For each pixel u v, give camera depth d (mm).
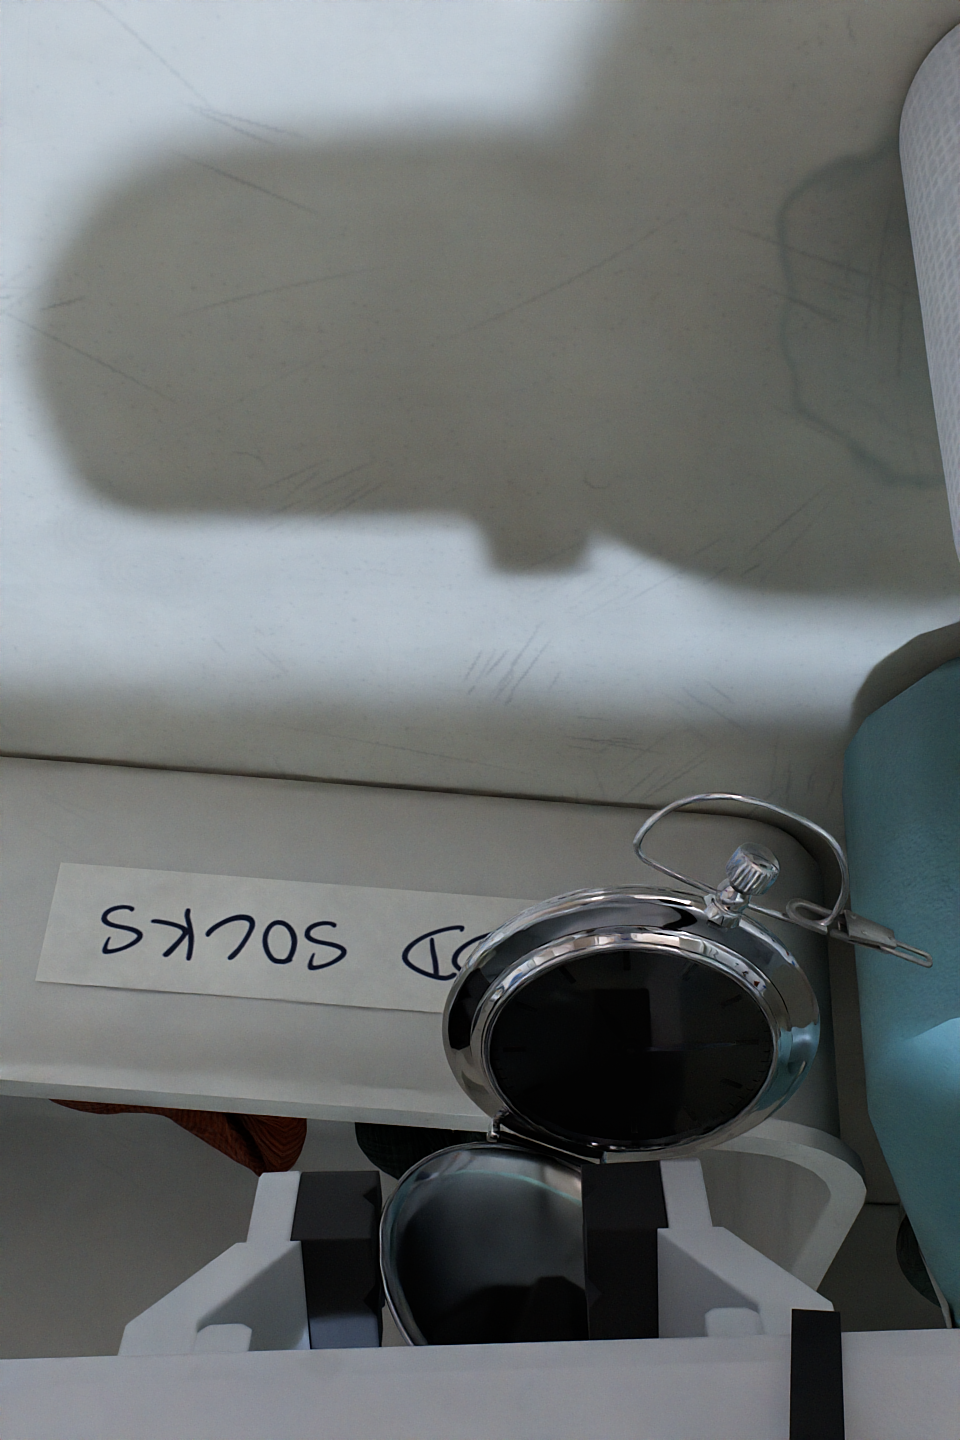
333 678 370
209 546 342
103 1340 468
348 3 258
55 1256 479
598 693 369
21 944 363
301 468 326
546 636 357
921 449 316
